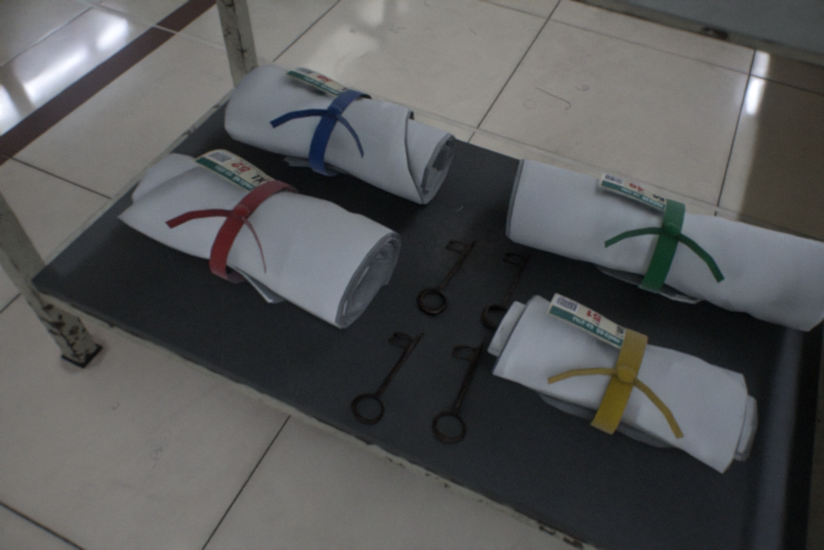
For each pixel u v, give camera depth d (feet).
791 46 0.695
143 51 4.838
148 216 2.610
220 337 2.551
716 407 2.189
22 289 2.747
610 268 2.821
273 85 3.052
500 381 2.491
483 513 2.834
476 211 3.050
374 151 2.881
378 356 2.533
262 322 2.605
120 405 3.065
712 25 0.713
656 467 2.305
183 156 2.828
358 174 2.975
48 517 2.733
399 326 2.625
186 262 2.776
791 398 2.507
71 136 4.216
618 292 2.790
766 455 2.354
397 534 2.760
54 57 4.737
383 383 2.436
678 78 4.961
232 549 2.689
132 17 5.117
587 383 2.274
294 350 2.531
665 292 2.737
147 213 2.608
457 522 2.804
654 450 2.345
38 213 3.788
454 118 4.526
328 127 2.915
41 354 3.212
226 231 2.500
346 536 2.745
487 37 5.185
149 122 4.341
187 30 5.039
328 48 4.983
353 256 2.427
